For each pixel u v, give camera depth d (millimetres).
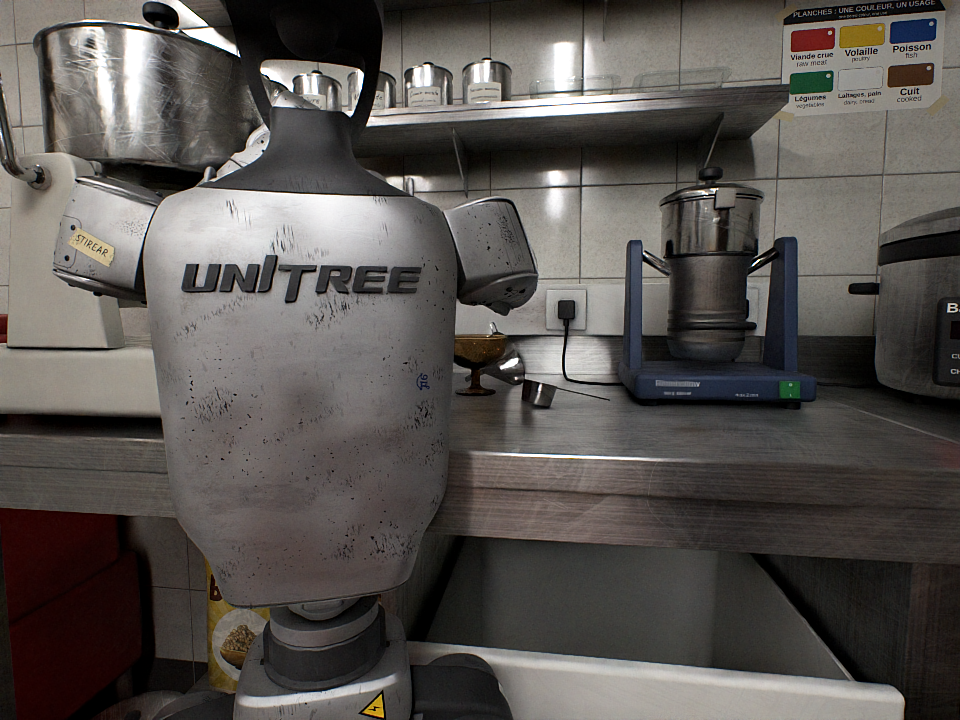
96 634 1215
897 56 1049
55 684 1116
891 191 1072
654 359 1142
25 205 621
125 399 624
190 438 337
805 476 491
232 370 334
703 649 1118
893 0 1044
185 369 331
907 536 501
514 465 531
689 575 1120
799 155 1091
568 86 1146
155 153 681
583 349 1162
